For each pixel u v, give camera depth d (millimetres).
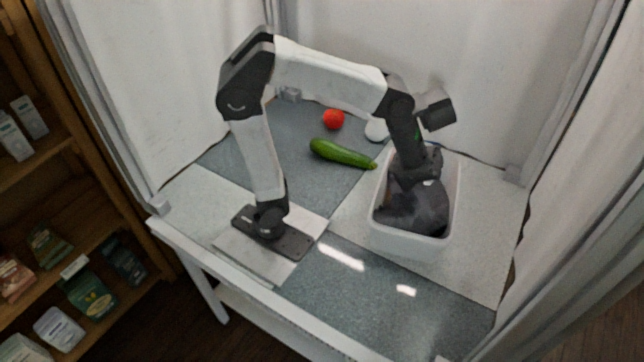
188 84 864
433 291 701
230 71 481
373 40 923
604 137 465
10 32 678
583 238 267
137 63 720
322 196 885
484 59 792
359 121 1104
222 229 813
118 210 1180
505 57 766
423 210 771
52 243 1034
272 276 716
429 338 633
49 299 1351
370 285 713
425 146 655
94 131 971
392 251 752
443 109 592
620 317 1387
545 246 545
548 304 302
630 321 1368
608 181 367
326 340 637
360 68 535
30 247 1029
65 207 1221
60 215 1193
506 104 829
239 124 533
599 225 239
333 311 674
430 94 596
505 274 724
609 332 1344
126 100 727
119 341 1349
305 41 1041
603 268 253
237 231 796
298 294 700
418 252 722
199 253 769
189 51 826
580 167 527
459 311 669
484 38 761
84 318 1303
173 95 833
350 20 928
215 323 1424
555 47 687
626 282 248
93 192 1275
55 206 1223
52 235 1049
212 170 952
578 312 287
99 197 1257
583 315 300
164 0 708
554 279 291
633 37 447
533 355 380
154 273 1464
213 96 952
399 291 703
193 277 1126
